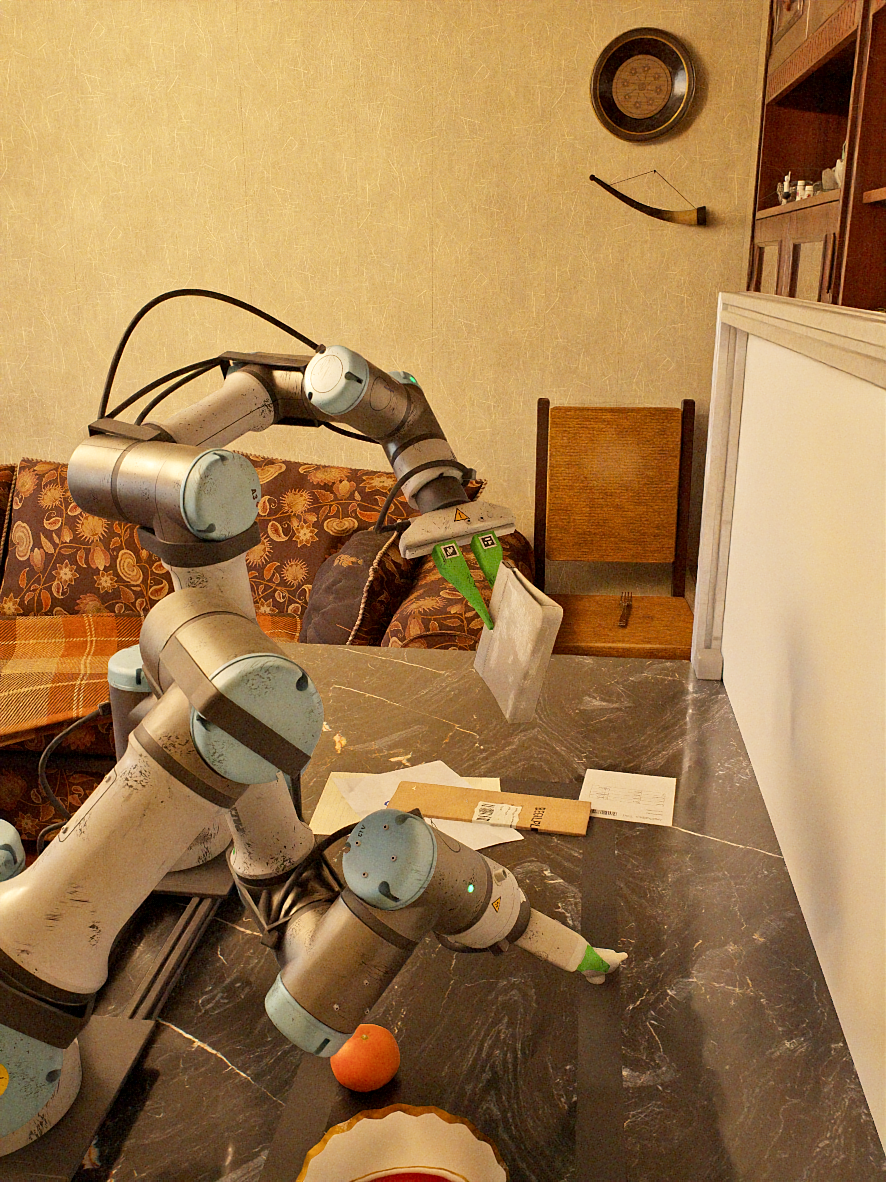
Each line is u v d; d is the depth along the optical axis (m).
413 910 0.683
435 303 2.979
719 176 2.790
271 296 3.030
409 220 2.921
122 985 0.914
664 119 2.744
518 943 0.782
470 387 3.038
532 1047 0.842
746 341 1.472
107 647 2.572
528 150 2.829
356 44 2.802
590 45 2.735
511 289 2.943
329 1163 0.702
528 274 2.925
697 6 2.677
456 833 1.157
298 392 1.015
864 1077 0.795
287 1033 0.676
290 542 2.781
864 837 0.821
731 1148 0.746
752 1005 0.890
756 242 2.665
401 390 1.029
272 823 0.745
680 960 0.948
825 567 0.979
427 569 2.591
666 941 0.975
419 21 2.767
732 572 1.531
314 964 0.684
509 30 2.747
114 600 2.839
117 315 3.101
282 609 2.791
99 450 0.902
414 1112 0.735
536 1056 0.833
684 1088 0.800
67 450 3.247
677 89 2.725
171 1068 0.820
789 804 1.093
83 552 2.834
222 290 3.042
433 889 0.682
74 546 2.838
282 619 2.634
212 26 2.832
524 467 3.089
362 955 0.678
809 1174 0.724
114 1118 0.771
